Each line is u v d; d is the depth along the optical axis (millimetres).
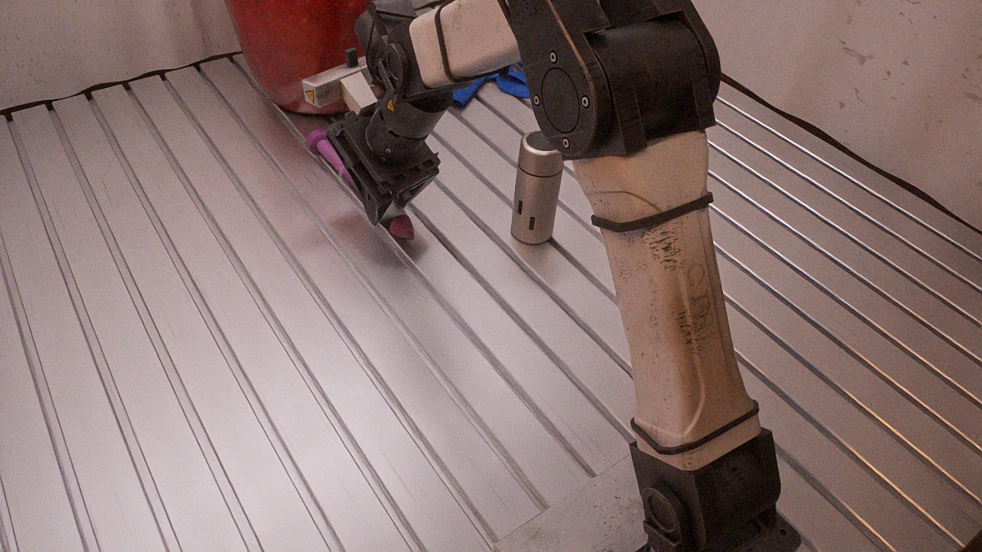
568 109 381
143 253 772
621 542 547
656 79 374
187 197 843
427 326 716
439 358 688
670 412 422
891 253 832
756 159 958
